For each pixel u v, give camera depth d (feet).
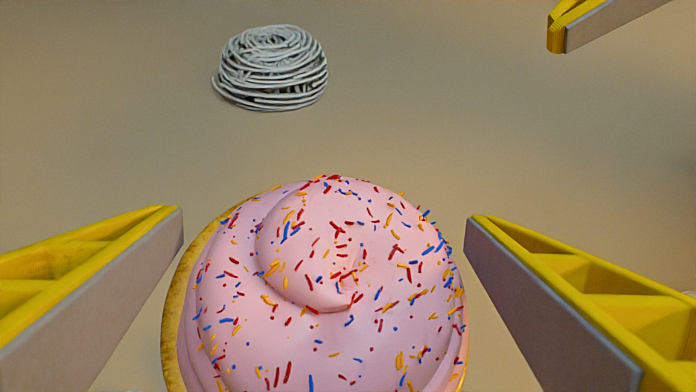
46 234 0.912
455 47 1.573
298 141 1.165
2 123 1.144
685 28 1.801
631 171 1.162
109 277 0.212
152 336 0.776
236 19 1.621
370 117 1.257
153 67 1.368
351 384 0.241
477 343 0.804
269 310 0.262
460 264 0.923
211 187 1.032
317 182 0.289
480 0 1.873
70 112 1.192
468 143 1.202
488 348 0.798
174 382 0.300
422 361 0.253
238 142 1.148
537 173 1.134
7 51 1.381
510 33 1.675
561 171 1.145
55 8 1.596
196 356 0.279
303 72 1.249
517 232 0.298
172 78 1.332
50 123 1.155
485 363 0.779
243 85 1.212
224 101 1.268
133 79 1.317
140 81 1.312
